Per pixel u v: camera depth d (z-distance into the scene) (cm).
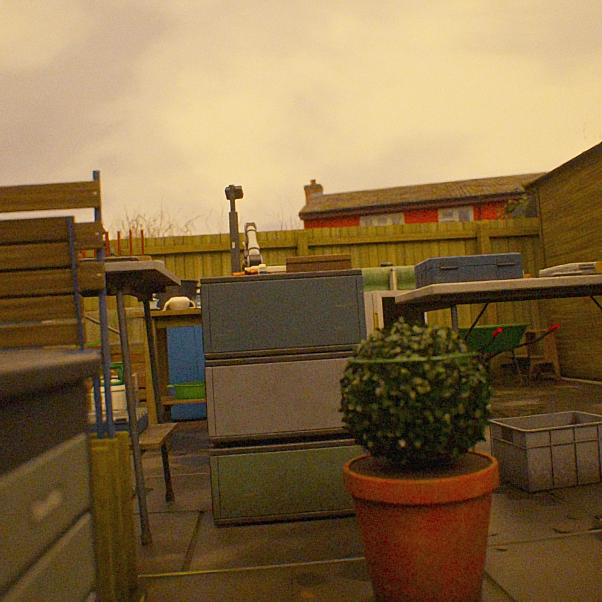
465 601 123.6
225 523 191.5
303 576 148.9
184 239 645.8
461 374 125.8
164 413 395.0
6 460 56.2
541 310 667.1
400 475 127.9
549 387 522.0
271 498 193.1
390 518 123.1
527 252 671.3
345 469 134.6
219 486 192.3
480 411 125.5
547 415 239.9
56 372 66.8
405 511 121.3
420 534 120.9
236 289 197.7
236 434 194.0
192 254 644.7
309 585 143.1
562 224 580.3
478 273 196.1
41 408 66.6
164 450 230.1
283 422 195.3
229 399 194.7
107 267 181.6
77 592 71.8
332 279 200.2
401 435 124.3
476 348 551.2
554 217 595.4
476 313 661.3
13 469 57.7
